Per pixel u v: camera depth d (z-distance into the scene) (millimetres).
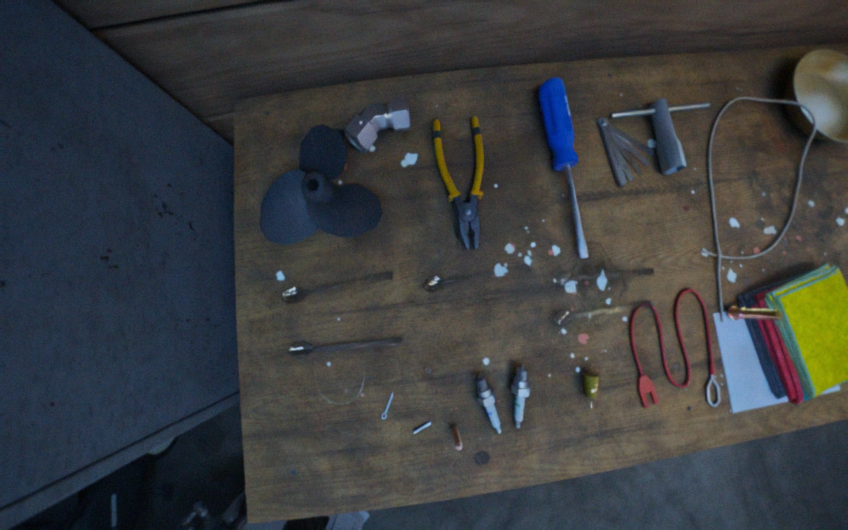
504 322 322
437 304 324
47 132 207
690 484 1105
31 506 176
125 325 254
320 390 310
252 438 303
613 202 341
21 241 187
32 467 179
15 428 173
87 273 227
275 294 324
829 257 335
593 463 302
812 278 307
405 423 307
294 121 352
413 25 304
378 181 342
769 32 361
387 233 334
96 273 234
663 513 1090
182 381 310
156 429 271
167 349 296
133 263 269
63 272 210
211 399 350
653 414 309
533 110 356
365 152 334
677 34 351
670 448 304
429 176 343
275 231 307
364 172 343
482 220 337
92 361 223
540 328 321
